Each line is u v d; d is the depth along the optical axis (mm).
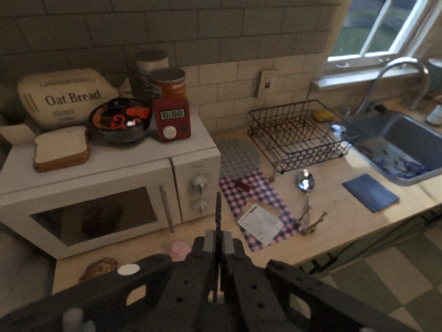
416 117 1104
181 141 493
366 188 744
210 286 110
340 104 1120
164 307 59
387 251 1519
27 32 510
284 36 744
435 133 1005
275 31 720
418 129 1062
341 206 694
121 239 572
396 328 61
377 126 1167
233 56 733
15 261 492
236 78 800
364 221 657
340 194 729
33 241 456
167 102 431
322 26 766
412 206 702
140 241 594
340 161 847
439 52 1094
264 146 864
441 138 986
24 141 462
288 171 800
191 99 797
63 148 428
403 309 1269
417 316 1245
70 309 62
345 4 739
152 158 451
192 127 533
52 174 412
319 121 1024
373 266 1443
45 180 401
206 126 915
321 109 1096
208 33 652
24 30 505
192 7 590
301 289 79
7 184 392
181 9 585
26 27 503
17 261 498
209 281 100
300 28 742
